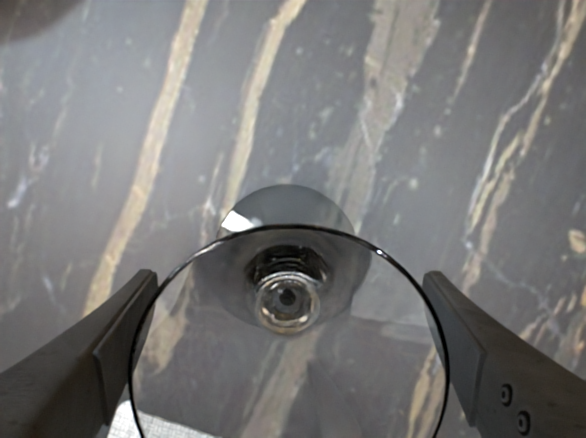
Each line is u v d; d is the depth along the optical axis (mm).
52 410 74
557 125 228
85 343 90
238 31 219
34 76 220
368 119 226
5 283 231
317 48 221
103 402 93
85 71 220
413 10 220
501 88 226
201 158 226
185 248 231
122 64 220
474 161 230
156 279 127
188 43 220
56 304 233
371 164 228
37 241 229
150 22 218
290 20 219
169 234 230
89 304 234
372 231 233
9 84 220
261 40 220
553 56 224
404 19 221
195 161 226
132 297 112
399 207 231
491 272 237
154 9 217
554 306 239
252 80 222
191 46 220
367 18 220
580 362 244
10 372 80
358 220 232
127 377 104
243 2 218
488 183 231
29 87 220
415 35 222
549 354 243
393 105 225
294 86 223
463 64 224
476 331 96
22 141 223
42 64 219
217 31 219
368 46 222
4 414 70
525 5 221
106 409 93
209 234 231
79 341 90
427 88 225
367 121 226
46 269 231
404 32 221
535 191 232
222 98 223
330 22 220
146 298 118
